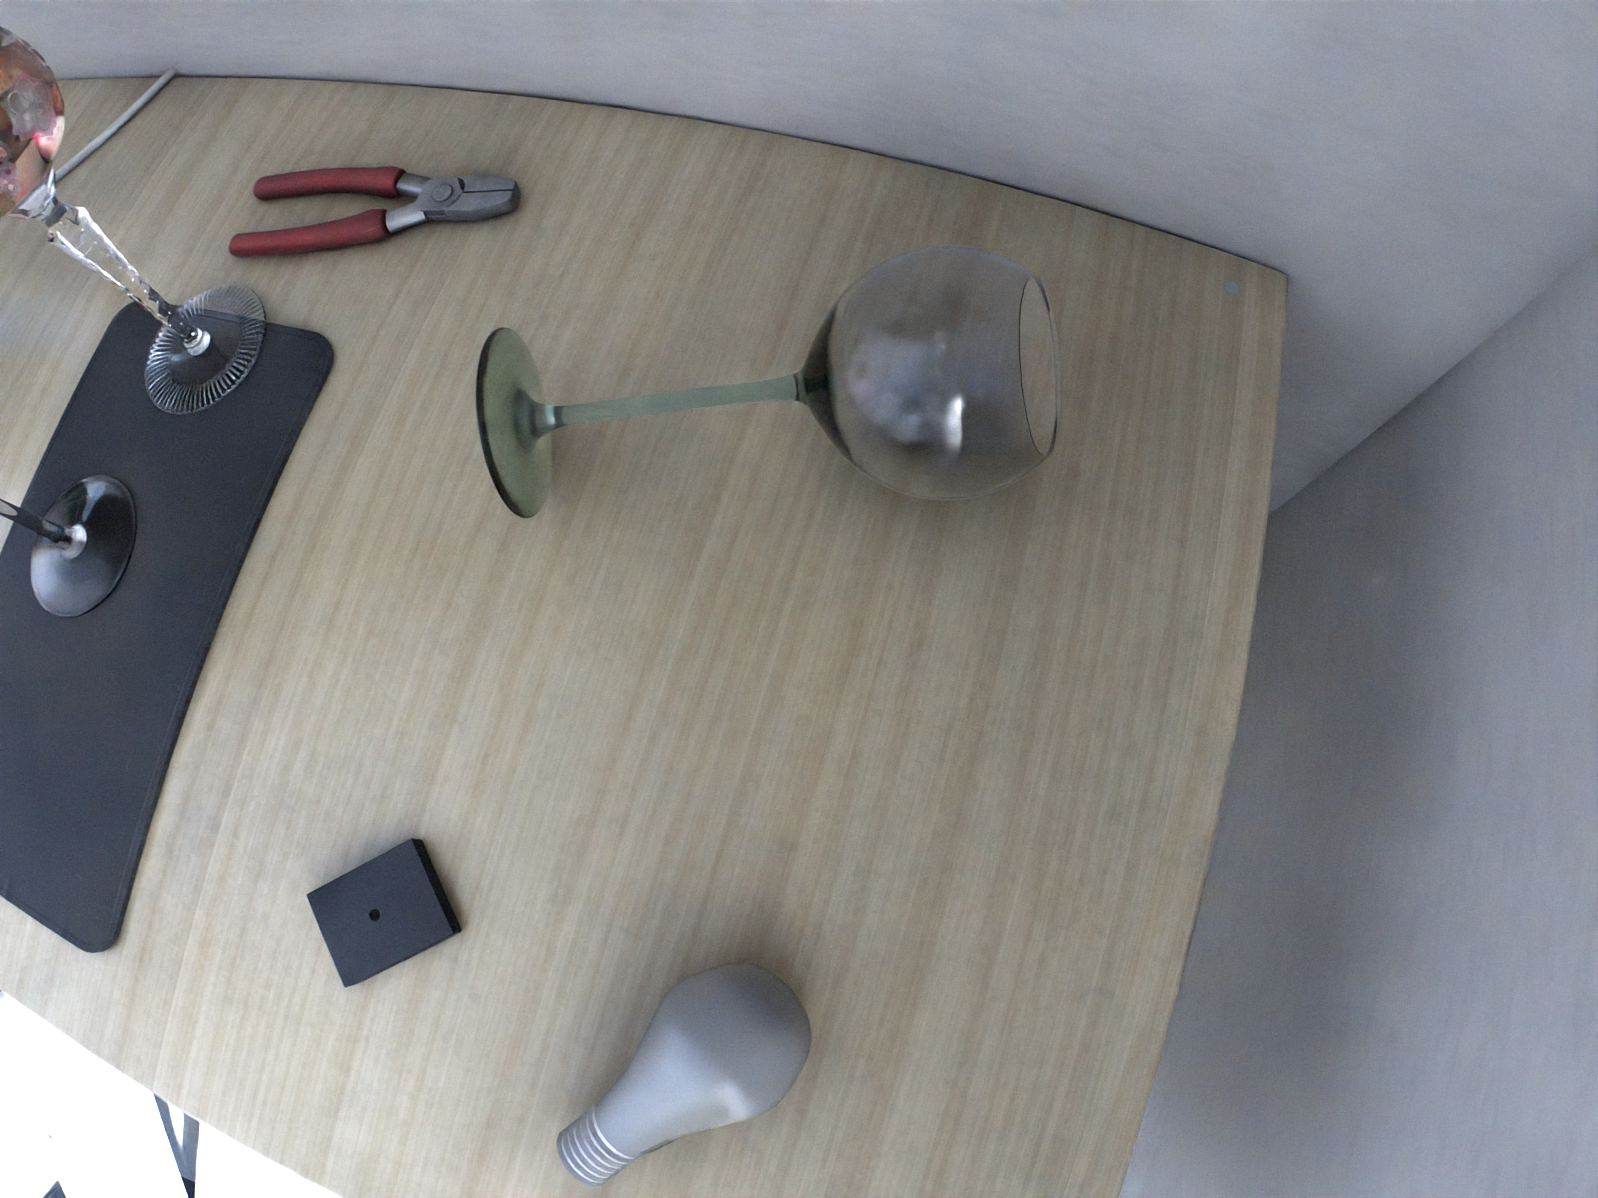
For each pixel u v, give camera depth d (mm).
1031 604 358
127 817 330
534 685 350
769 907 329
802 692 349
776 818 337
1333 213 356
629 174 414
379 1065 311
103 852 326
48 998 311
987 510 368
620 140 421
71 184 431
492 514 368
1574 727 274
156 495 369
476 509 369
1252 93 312
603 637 355
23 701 343
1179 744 343
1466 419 397
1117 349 388
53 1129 535
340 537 366
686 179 413
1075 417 379
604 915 328
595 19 371
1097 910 328
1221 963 520
